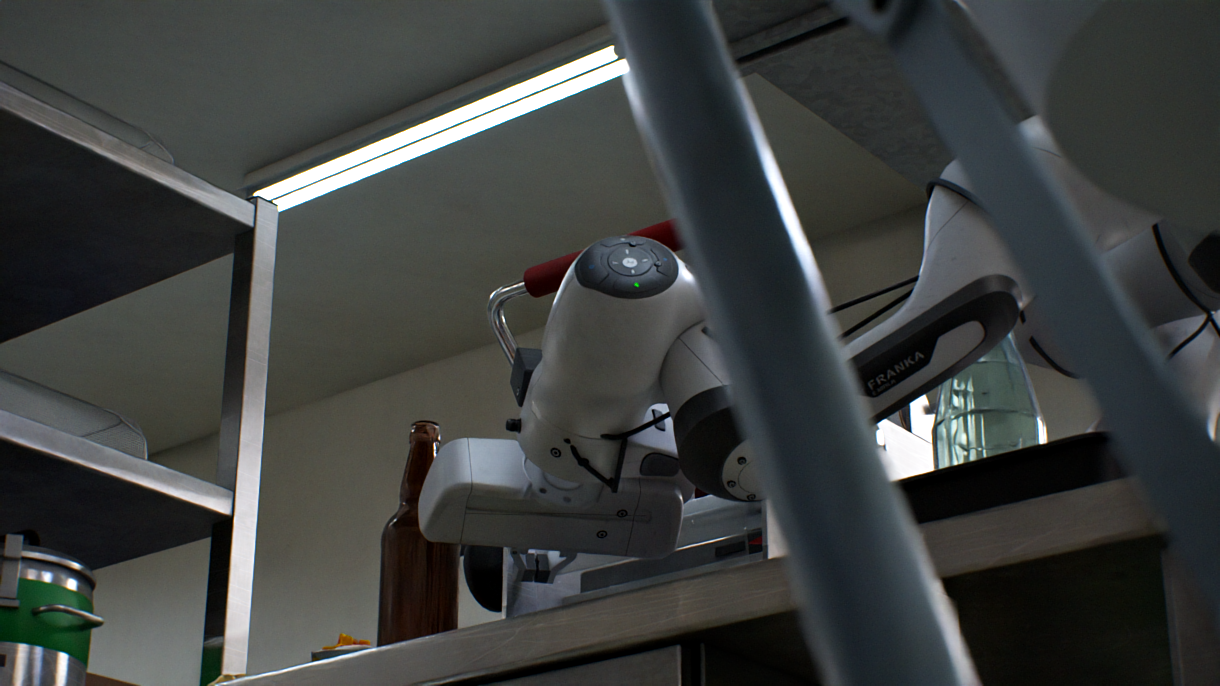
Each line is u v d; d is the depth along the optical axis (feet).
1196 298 5.776
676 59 1.463
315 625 21.679
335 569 21.755
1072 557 4.377
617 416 5.112
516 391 5.520
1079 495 4.363
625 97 16.936
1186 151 1.594
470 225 18.990
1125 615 4.751
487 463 5.329
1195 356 6.049
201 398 22.723
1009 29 1.546
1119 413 1.072
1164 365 1.053
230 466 8.490
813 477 1.183
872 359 4.854
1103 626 4.831
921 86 1.303
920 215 18.551
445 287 20.170
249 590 8.352
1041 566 4.433
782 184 18.256
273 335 21.208
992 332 4.919
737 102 1.437
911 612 1.110
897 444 6.740
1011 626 4.834
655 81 1.461
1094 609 4.710
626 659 5.014
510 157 17.844
